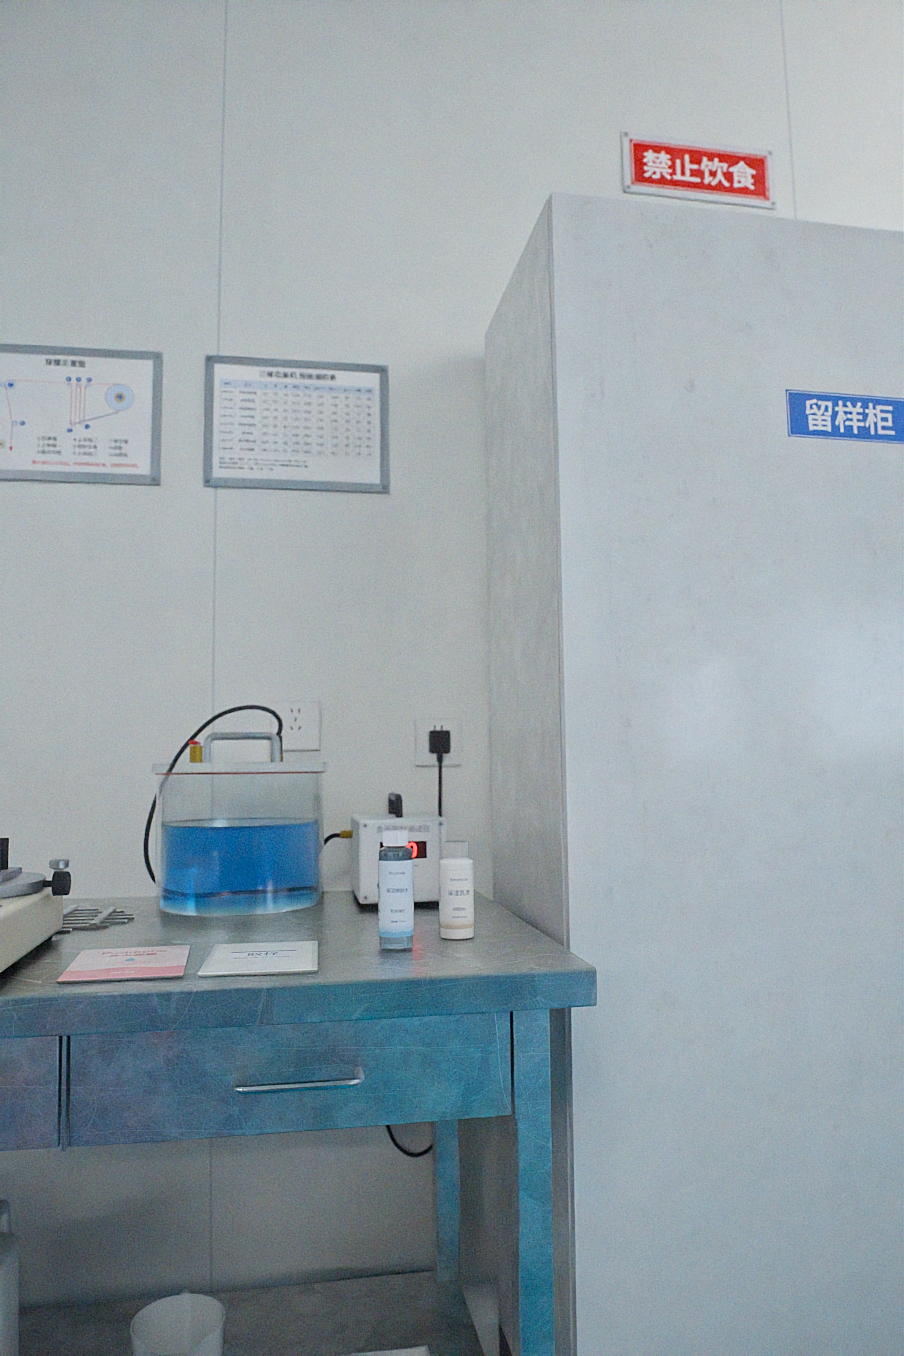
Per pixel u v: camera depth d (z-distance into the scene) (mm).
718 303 1291
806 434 1297
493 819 1601
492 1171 1589
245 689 1589
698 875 1210
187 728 1566
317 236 1685
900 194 1920
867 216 1900
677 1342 1150
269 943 1067
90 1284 1460
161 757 1555
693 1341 1153
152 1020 861
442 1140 1474
